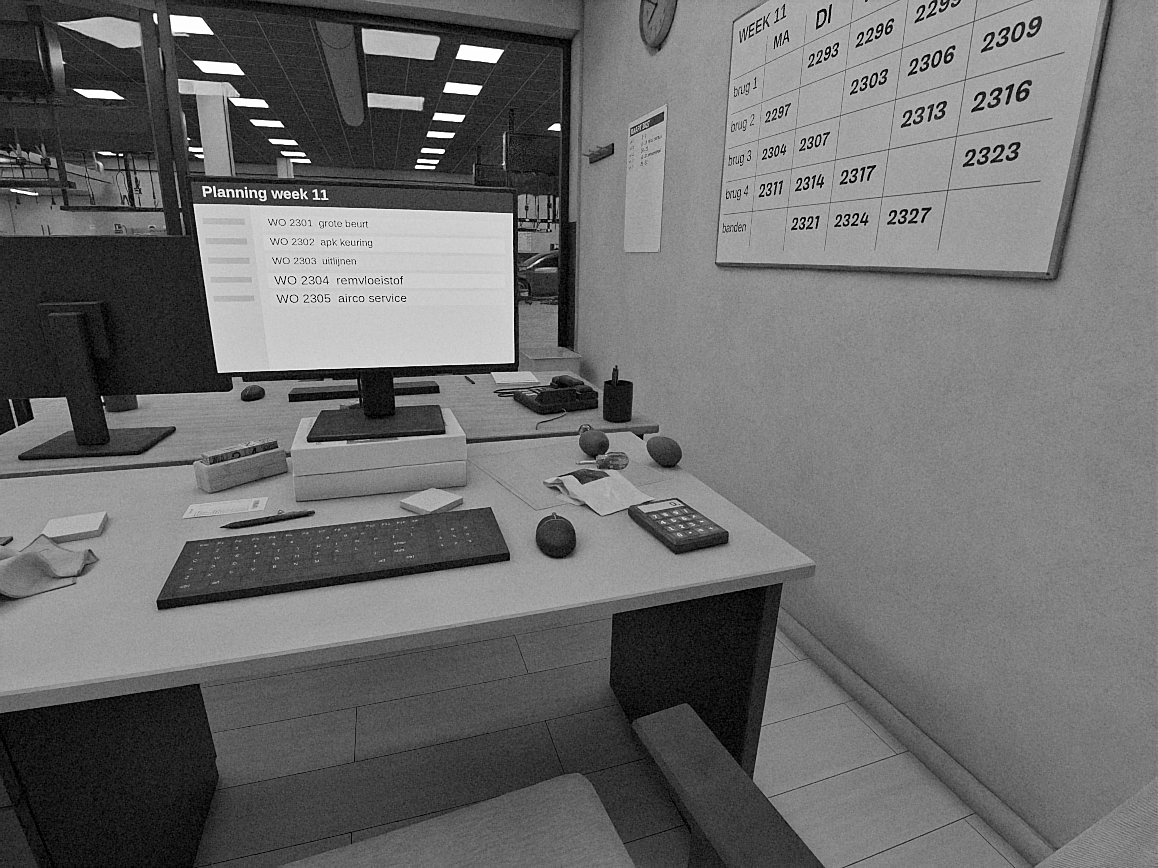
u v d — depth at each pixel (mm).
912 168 1288
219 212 916
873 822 1224
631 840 1183
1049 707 1091
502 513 980
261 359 996
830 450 1634
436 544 832
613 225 3035
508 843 663
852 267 1485
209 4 2801
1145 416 915
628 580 782
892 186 1344
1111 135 925
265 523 920
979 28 1106
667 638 1240
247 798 1246
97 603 692
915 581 1383
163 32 2774
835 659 1652
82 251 1173
